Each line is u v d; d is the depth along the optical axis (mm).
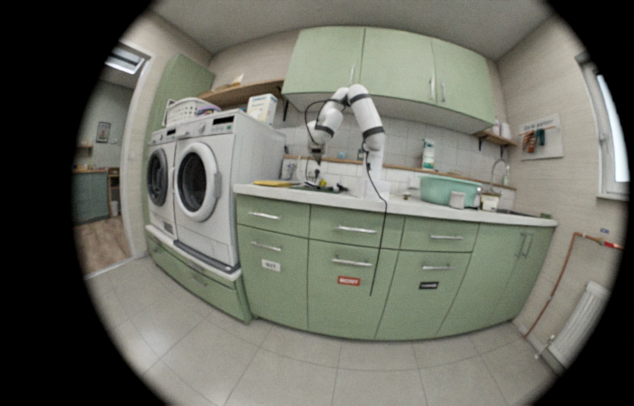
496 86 1035
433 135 1161
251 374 397
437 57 783
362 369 558
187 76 865
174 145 674
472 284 636
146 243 833
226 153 645
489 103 786
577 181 373
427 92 825
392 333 695
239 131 670
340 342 747
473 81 779
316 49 840
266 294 722
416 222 628
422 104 863
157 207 744
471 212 581
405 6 744
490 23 555
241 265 715
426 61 796
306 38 832
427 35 1040
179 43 638
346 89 646
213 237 699
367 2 769
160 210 742
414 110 973
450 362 525
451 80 797
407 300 666
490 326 714
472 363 464
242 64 1203
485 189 1041
